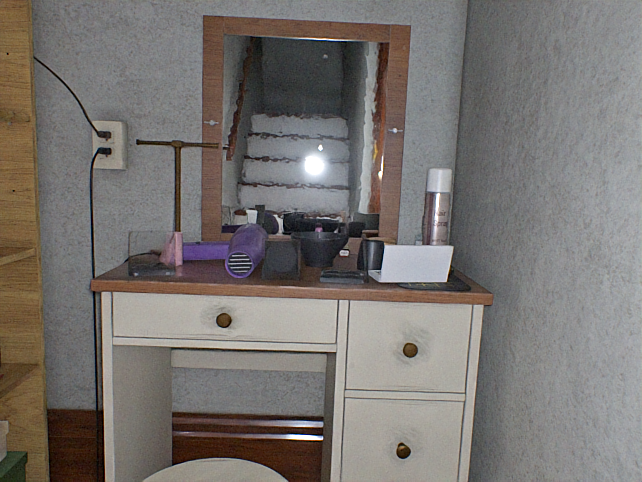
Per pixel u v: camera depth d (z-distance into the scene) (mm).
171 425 1325
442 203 1072
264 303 893
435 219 1077
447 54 1251
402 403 925
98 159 1231
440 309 901
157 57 1239
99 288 861
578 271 681
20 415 1303
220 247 1035
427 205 1087
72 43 1230
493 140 1021
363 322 902
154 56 1238
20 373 1220
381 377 917
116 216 1292
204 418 1366
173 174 1280
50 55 1233
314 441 1365
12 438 1311
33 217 1231
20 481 1262
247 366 1302
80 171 1274
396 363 914
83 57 1235
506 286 926
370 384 919
